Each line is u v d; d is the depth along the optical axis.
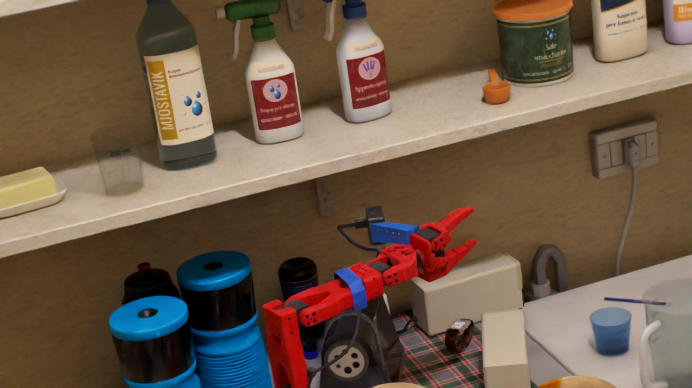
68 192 1.977
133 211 1.881
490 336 2.055
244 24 2.145
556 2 2.126
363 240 2.326
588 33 2.347
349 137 2.030
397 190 2.319
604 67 2.171
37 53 2.055
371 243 1.979
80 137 2.115
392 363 2.117
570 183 2.425
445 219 1.952
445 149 2.325
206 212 2.219
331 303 1.837
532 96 2.089
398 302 2.385
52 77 2.073
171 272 2.231
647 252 2.523
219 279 2.040
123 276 2.206
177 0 2.099
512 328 2.069
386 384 1.986
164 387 1.954
